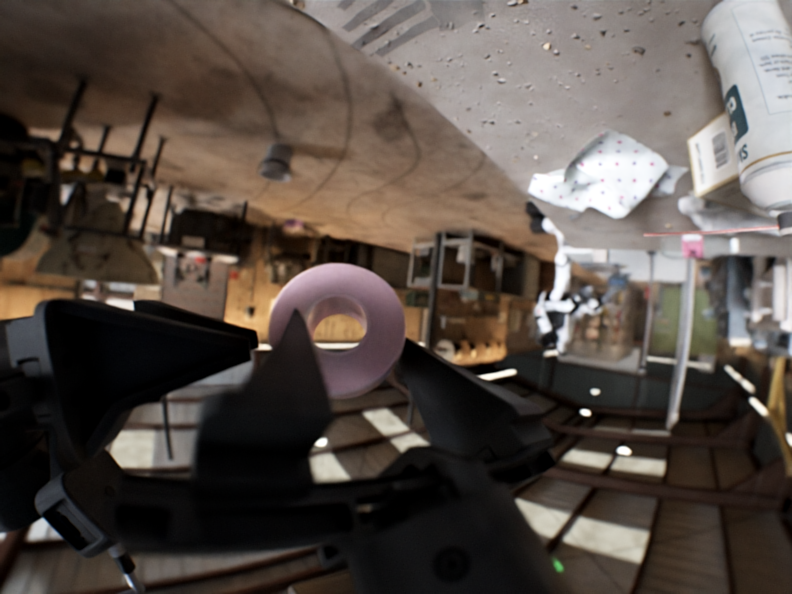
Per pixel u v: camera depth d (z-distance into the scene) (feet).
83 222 3.962
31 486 0.240
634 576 8.327
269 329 0.439
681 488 12.264
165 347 0.323
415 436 26.845
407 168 8.061
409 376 0.510
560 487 18.870
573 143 1.256
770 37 0.278
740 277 4.201
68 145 3.545
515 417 0.361
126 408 0.258
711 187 0.813
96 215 4.173
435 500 0.252
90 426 0.230
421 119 5.533
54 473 0.242
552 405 39.987
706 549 8.084
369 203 11.683
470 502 0.208
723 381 23.666
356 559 0.194
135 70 3.325
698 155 0.867
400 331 0.478
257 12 2.747
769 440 12.068
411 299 25.398
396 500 0.264
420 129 5.930
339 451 21.836
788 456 3.324
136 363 0.299
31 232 4.053
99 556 6.751
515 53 0.782
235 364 0.370
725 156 0.713
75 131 3.647
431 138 6.269
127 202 11.909
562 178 1.583
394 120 5.657
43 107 3.427
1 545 4.025
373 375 0.439
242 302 17.357
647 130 0.977
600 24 0.568
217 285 14.319
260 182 9.731
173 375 0.326
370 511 0.269
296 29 3.159
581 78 0.817
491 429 0.382
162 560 8.319
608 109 0.936
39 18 1.662
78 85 3.200
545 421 31.658
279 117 5.585
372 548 0.190
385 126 5.922
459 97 1.082
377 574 0.174
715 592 5.730
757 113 0.342
